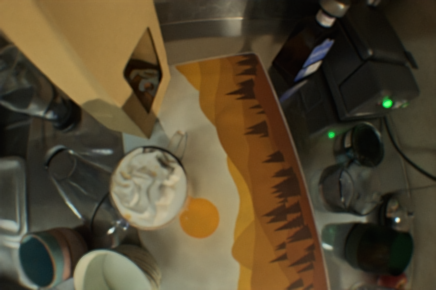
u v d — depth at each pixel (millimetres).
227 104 332
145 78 280
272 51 375
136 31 180
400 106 265
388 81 228
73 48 105
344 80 305
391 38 246
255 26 395
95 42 129
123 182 166
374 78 232
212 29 385
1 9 67
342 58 295
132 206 164
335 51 309
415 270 241
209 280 249
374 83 233
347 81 294
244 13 387
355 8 258
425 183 260
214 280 250
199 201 284
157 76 289
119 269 241
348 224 281
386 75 231
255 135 318
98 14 122
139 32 186
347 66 286
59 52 129
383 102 253
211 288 246
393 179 307
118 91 180
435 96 224
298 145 319
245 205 285
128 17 159
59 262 166
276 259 262
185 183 179
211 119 322
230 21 395
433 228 221
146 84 292
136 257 216
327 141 324
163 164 181
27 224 247
